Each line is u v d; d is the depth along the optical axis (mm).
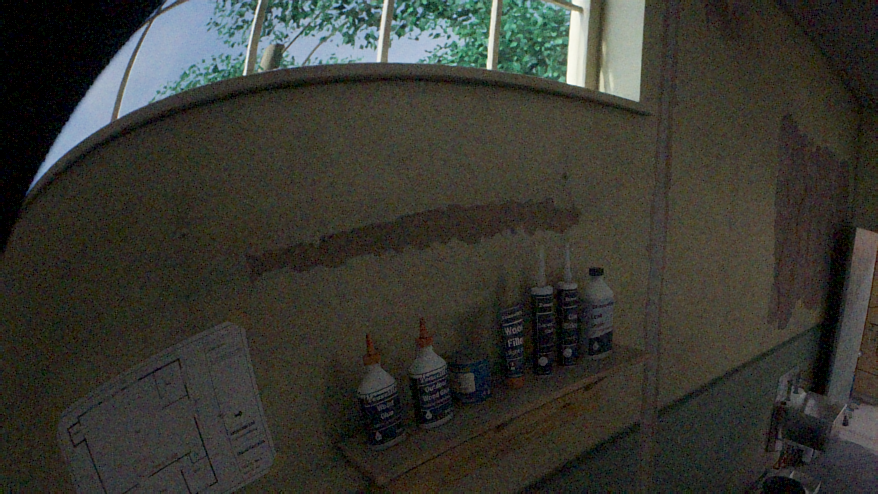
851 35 1460
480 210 864
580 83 1056
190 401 510
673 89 1129
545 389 1029
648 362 1652
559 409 1329
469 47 3767
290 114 429
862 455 4125
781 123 1771
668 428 1959
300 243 581
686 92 1180
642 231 1335
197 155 331
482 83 683
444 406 865
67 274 205
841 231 3210
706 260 1708
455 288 909
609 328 1187
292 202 529
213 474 588
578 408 1398
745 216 1830
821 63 1877
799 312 2907
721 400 2314
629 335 1499
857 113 2711
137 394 412
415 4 2905
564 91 821
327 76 420
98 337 311
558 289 1037
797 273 2630
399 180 678
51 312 200
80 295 248
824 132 2257
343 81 467
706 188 1510
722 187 1592
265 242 523
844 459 4034
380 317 789
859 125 2834
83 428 326
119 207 249
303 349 675
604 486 1716
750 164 1692
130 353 379
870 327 4818
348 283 699
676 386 1884
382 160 627
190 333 470
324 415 764
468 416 909
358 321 752
